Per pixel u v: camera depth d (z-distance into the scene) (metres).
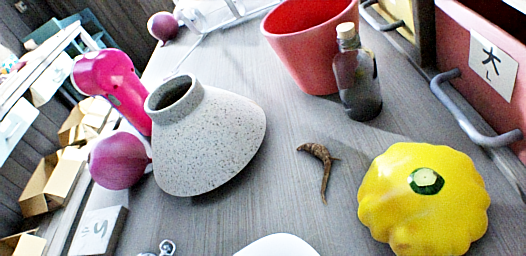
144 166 0.345
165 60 0.628
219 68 0.496
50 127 2.009
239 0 0.616
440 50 0.255
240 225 0.257
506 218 0.174
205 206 0.288
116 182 0.318
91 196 0.377
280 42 0.285
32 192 1.515
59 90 2.135
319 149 0.268
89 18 2.325
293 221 0.240
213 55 0.545
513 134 0.175
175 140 0.274
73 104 2.235
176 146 0.275
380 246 0.198
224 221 0.266
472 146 0.221
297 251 0.189
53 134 2.016
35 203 1.382
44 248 1.256
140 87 0.381
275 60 0.441
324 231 0.223
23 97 1.386
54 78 1.487
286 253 0.190
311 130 0.306
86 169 1.647
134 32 2.603
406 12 0.300
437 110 0.260
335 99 0.326
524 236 0.161
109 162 0.311
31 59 1.554
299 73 0.315
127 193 0.351
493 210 0.182
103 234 0.295
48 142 1.951
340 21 0.264
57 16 2.401
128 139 0.333
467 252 0.172
